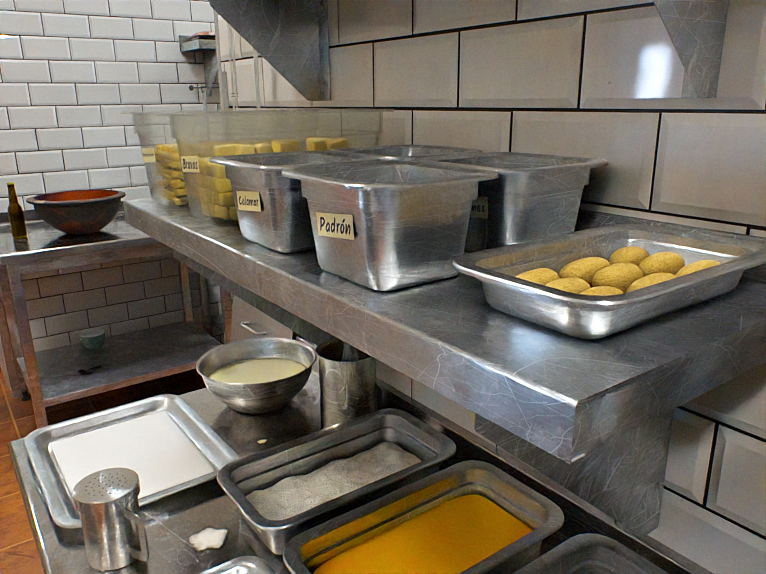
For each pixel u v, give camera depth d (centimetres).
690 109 61.9
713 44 56.9
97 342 316.7
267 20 105.8
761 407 61.0
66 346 323.7
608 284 51.1
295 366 125.2
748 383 61.6
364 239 54.5
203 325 368.5
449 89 88.1
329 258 60.6
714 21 56.1
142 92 323.3
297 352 127.1
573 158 70.0
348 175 65.7
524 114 78.4
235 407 114.2
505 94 80.0
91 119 312.3
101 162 319.4
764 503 62.4
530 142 78.2
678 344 43.8
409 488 82.8
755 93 56.6
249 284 71.0
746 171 58.3
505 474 85.6
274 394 111.4
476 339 45.1
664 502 71.7
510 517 82.5
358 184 50.5
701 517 68.4
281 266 65.4
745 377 61.7
